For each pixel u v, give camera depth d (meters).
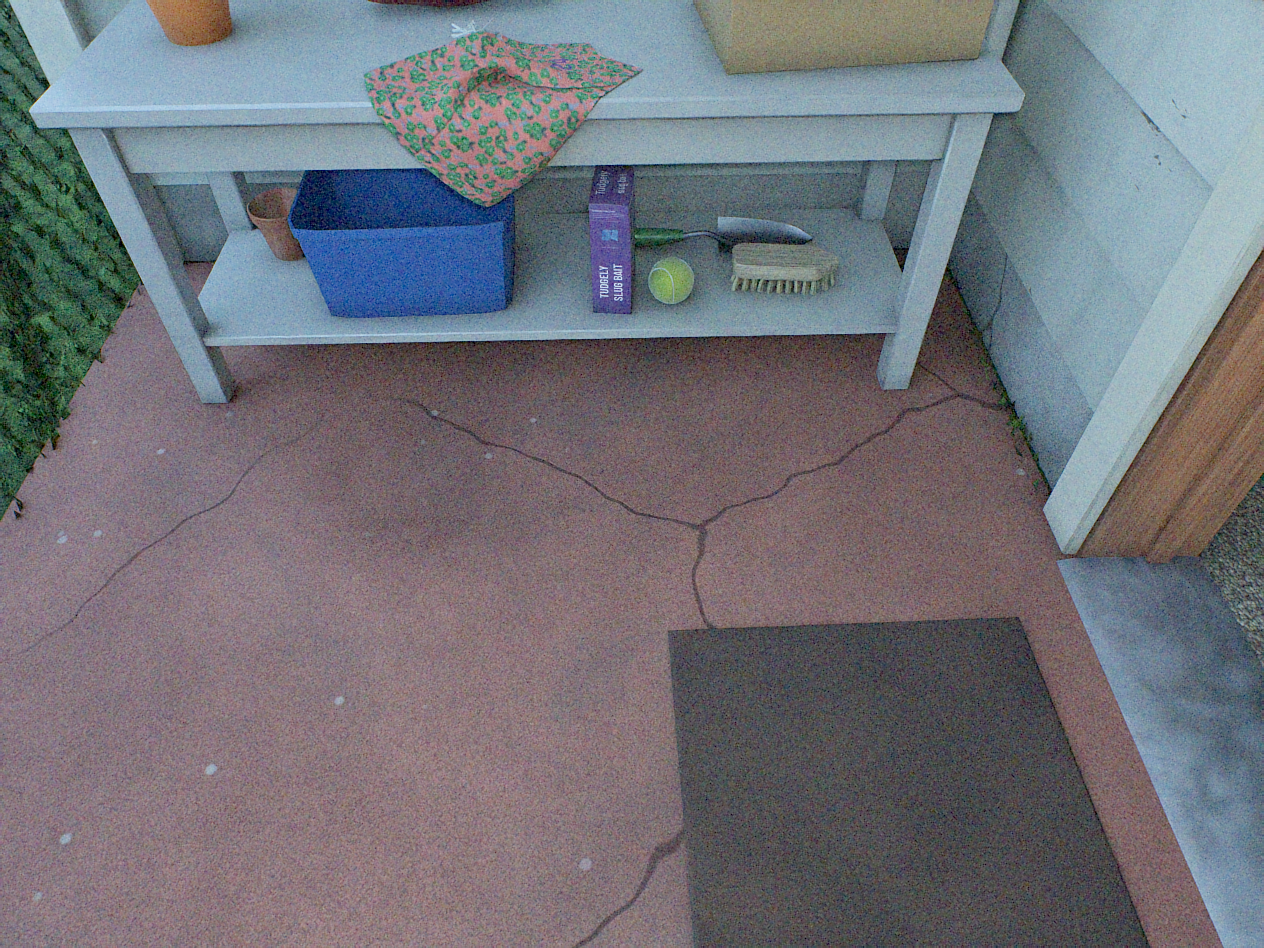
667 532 1.150
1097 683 1.000
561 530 1.154
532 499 1.190
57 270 1.561
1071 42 1.135
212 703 0.991
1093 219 1.073
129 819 0.904
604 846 0.882
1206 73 0.872
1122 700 0.984
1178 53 0.914
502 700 0.991
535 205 1.504
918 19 0.990
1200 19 0.883
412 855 0.878
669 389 1.335
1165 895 0.848
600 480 1.212
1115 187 1.032
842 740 0.947
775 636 1.036
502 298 1.254
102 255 1.575
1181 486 1.013
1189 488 1.016
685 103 0.976
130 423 1.294
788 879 0.852
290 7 1.155
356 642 1.042
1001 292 1.338
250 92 0.989
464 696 0.994
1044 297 1.200
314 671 1.017
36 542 1.146
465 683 1.005
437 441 1.265
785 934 0.819
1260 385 0.899
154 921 0.839
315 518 1.170
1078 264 1.123
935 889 0.846
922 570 1.107
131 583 1.102
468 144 0.984
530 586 1.095
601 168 1.199
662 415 1.297
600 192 1.158
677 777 0.930
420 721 0.974
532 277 1.327
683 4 1.153
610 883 0.859
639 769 0.936
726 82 0.997
